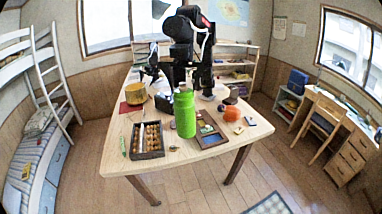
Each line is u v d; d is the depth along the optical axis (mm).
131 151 438
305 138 1422
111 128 582
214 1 1425
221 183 1047
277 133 1564
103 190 880
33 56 538
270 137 1512
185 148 502
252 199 877
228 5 1501
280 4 1467
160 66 366
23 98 774
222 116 680
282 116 1815
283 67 1926
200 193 970
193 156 469
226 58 1993
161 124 575
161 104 674
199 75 375
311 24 1107
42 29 688
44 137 797
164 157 462
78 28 1018
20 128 651
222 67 2063
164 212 809
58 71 1087
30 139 693
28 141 655
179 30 276
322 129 921
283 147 1346
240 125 567
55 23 785
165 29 286
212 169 1182
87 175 968
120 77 1621
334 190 636
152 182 1042
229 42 1608
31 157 523
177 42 346
